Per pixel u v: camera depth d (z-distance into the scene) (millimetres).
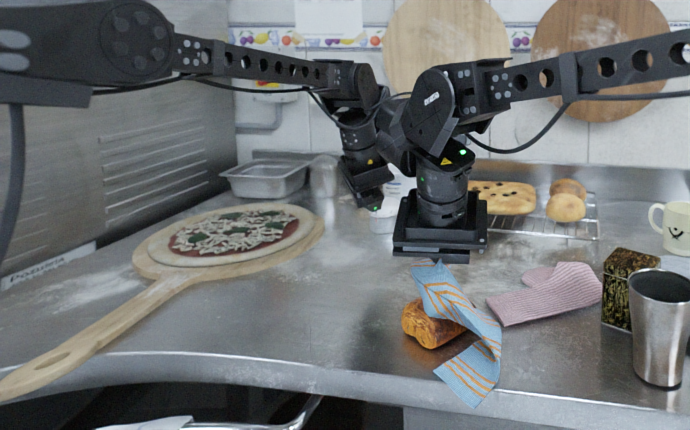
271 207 1060
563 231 970
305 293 740
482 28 1150
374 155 788
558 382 550
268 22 1296
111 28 333
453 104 426
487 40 1151
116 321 662
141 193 1014
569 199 947
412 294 738
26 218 842
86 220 915
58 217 877
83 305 731
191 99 1143
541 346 615
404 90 1204
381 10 1236
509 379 555
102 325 658
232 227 954
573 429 530
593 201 1152
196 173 1165
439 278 558
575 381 551
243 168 1237
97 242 936
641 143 1170
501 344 619
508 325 651
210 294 736
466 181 500
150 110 1030
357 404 1316
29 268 856
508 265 830
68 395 1131
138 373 619
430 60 1182
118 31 338
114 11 335
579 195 1041
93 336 639
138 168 1005
